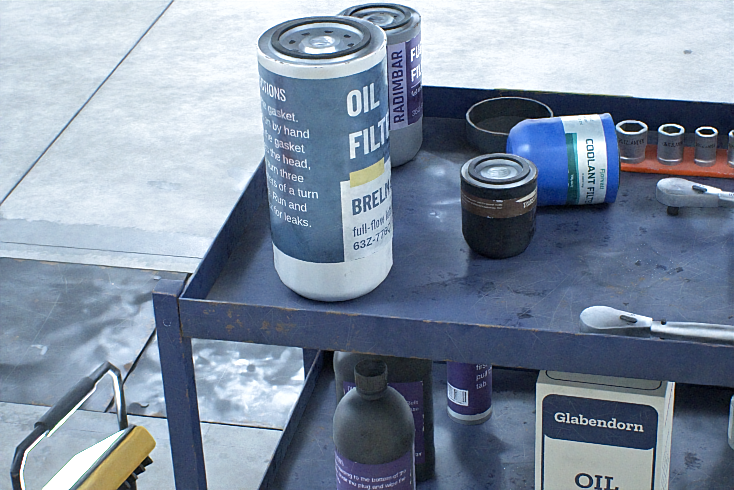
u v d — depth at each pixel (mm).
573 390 1612
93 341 3128
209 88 4097
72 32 4442
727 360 1453
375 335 1522
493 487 1910
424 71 4136
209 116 3958
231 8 4547
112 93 4093
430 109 1952
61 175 3722
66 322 3190
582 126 1712
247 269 1670
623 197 1769
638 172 1817
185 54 4285
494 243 1647
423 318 1578
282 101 1496
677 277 1625
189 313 1556
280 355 3062
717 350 1450
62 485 2418
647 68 4100
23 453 2293
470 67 4146
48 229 3509
